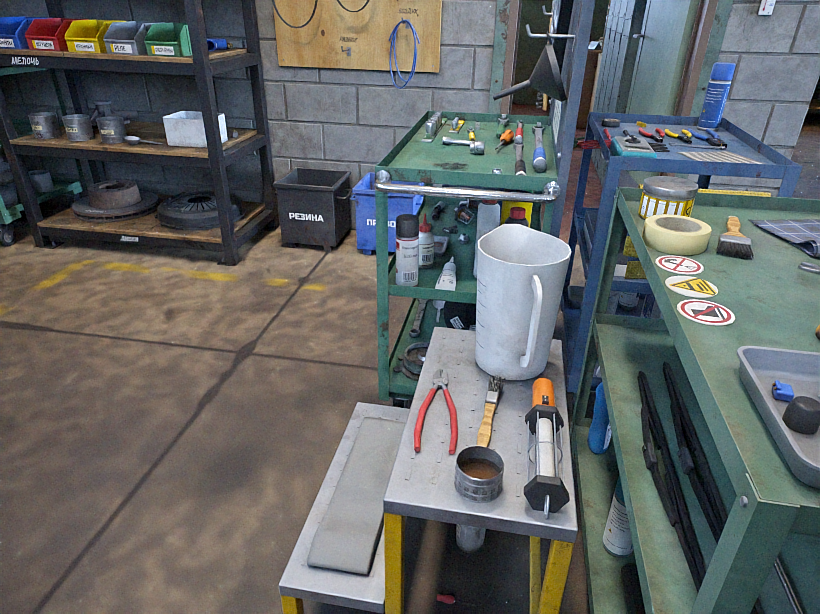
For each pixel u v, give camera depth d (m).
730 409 0.635
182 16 2.957
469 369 1.216
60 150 2.751
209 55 2.564
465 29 2.749
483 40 2.757
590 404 1.953
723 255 1.017
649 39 3.283
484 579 1.361
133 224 2.985
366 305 2.547
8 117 2.757
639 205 1.195
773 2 2.483
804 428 0.592
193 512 1.521
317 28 2.851
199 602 1.300
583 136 5.740
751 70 2.622
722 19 2.547
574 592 1.337
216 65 2.526
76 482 1.608
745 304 0.854
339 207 3.050
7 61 2.586
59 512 1.517
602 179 4.224
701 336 0.771
